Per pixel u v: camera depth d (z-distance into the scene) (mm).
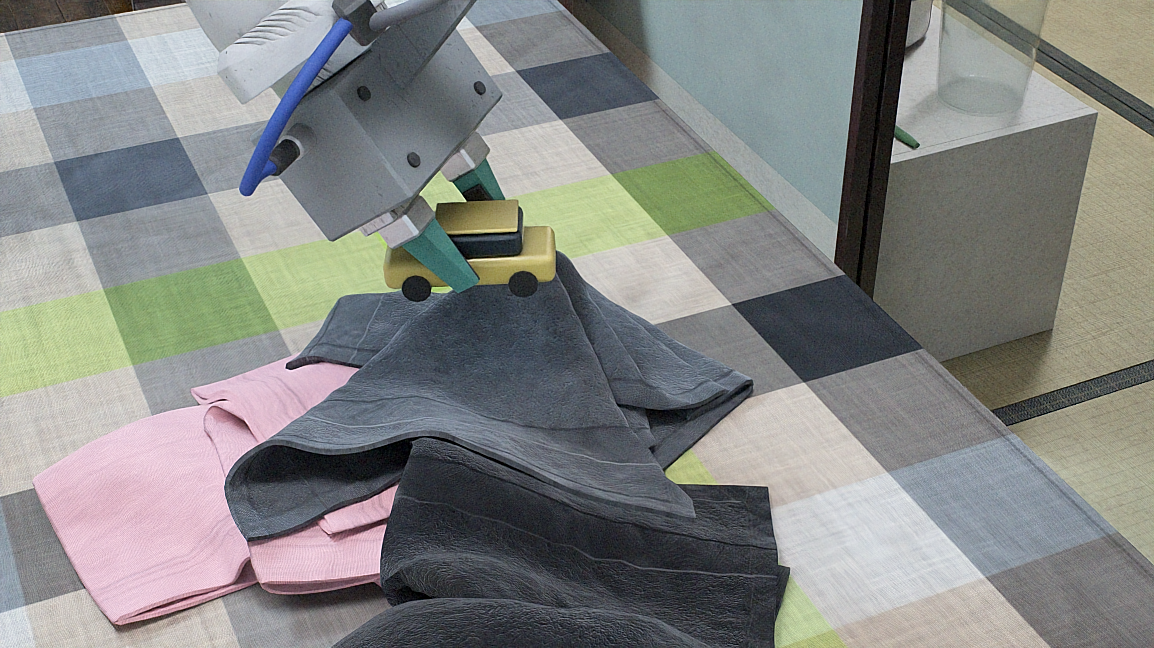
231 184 946
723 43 1829
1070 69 2636
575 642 564
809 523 711
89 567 682
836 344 819
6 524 710
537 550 664
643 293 856
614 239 899
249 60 603
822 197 1711
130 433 727
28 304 847
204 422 730
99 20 1126
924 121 1857
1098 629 660
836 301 850
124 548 691
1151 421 1900
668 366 787
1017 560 693
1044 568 689
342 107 638
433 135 673
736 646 640
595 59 1079
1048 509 719
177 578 676
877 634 658
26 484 732
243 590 677
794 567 689
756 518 708
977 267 1930
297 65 607
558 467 706
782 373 799
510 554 659
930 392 787
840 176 1668
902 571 687
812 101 1682
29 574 685
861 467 742
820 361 807
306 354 771
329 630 659
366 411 723
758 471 739
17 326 831
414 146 661
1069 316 2073
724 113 1868
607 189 942
